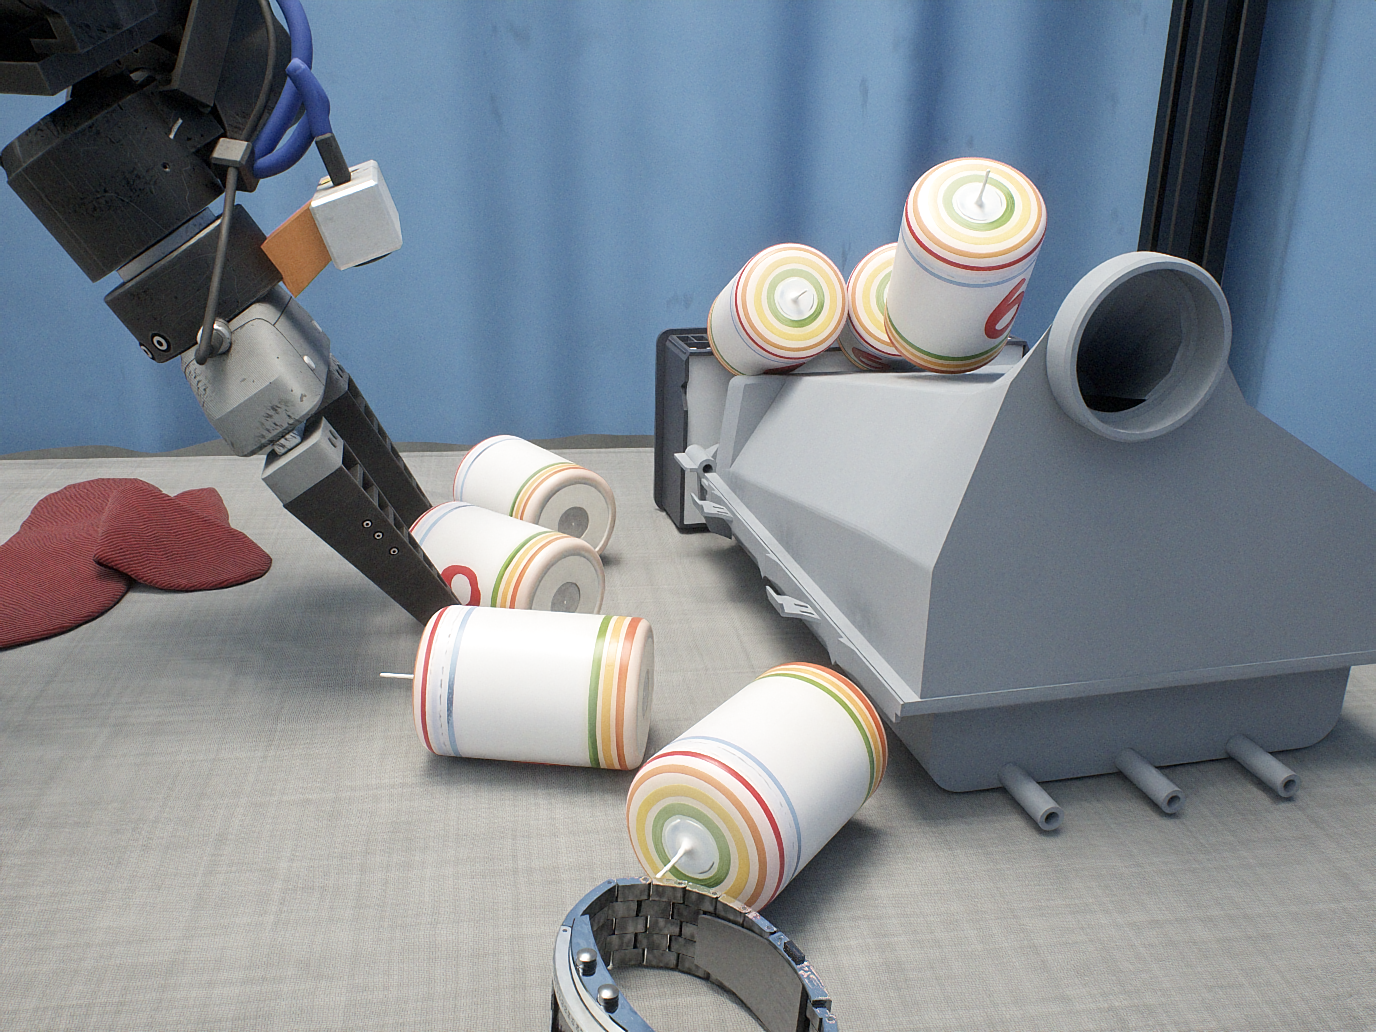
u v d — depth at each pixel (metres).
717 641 0.546
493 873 0.388
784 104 0.776
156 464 0.758
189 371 0.453
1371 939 0.368
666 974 0.347
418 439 0.815
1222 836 0.416
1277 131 0.789
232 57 0.473
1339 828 0.422
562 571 0.510
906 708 0.398
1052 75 0.795
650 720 0.480
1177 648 0.419
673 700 0.495
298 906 0.371
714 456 0.615
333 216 0.439
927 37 0.766
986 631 0.397
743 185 0.783
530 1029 0.326
